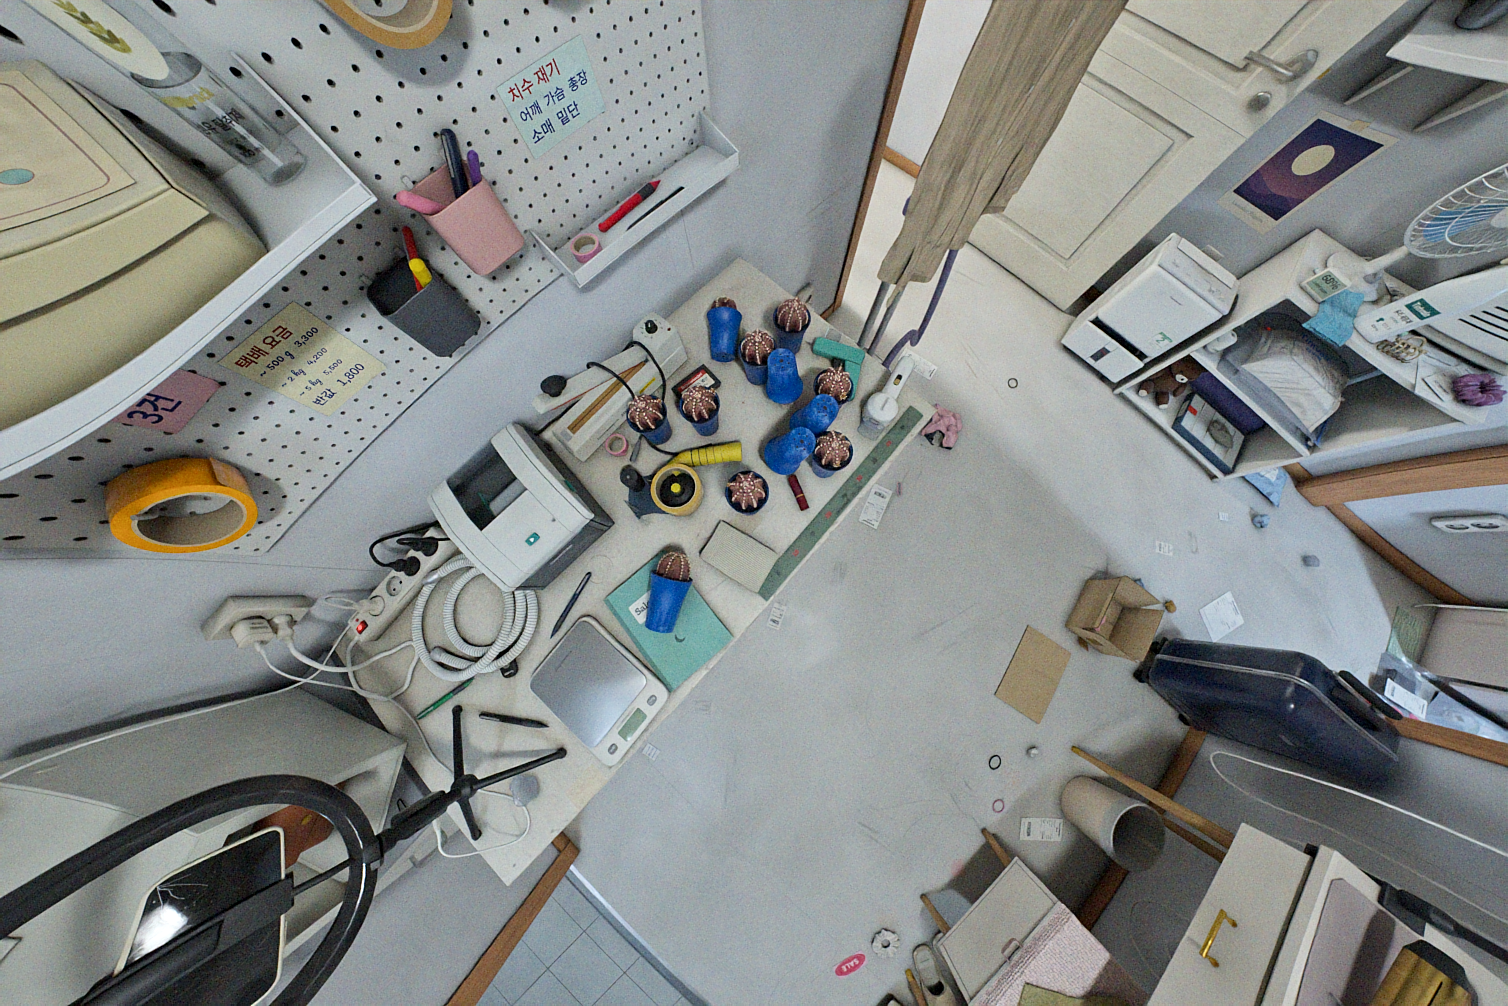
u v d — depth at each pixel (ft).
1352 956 1.834
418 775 2.107
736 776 4.199
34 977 1.060
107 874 1.113
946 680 4.465
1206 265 3.787
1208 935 2.081
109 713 1.426
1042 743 4.288
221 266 0.662
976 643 4.568
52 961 1.066
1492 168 2.680
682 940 3.758
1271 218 3.574
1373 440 3.347
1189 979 2.068
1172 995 2.074
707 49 1.639
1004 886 3.272
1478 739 2.547
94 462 0.941
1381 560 4.834
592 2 1.152
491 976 2.377
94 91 0.668
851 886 3.920
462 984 2.220
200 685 1.668
